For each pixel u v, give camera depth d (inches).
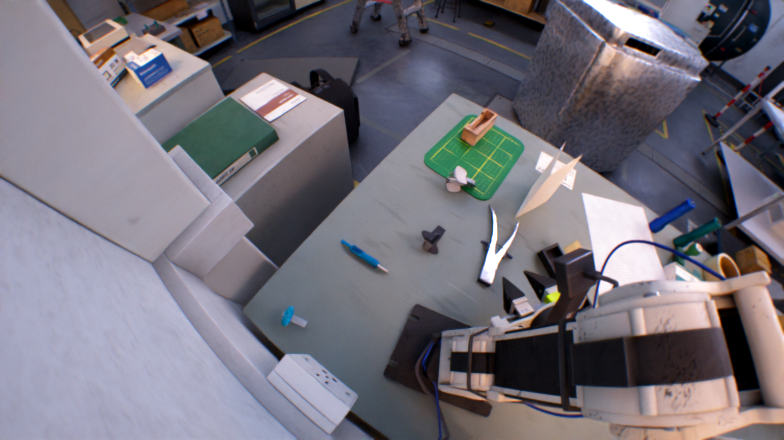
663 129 81.62
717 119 95.42
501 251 18.68
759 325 3.03
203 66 28.12
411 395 14.15
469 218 20.39
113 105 6.60
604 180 23.25
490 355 9.41
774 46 100.03
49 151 5.34
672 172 69.08
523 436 12.76
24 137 4.55
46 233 5.09
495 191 21.65
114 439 2.89
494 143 24.50
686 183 67.08
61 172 5.92
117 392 3.79
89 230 7.63
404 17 85.15
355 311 16.64
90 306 5.00
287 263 18.02
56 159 5.63
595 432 12.50
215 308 11.56
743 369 3.45
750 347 3.12
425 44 95.58
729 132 64.75
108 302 5.85
